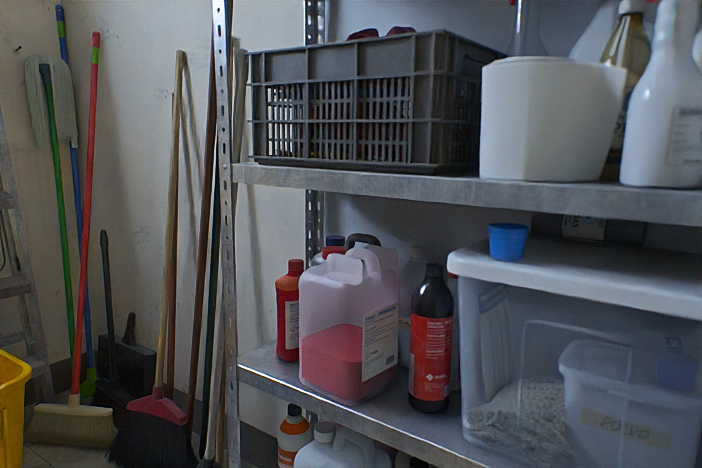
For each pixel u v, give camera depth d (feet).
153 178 5.862
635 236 2.836
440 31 2.467
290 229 4.696
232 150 3.589
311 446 3.624
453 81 2.624
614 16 2.615
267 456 5.369
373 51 2.732
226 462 5.571
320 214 4.363
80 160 6.773
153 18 5.421
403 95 2.959
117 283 6.684
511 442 2.671
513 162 2.342
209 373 5.079
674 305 2.033
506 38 3.301
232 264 3.575
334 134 2.977
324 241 4.469
